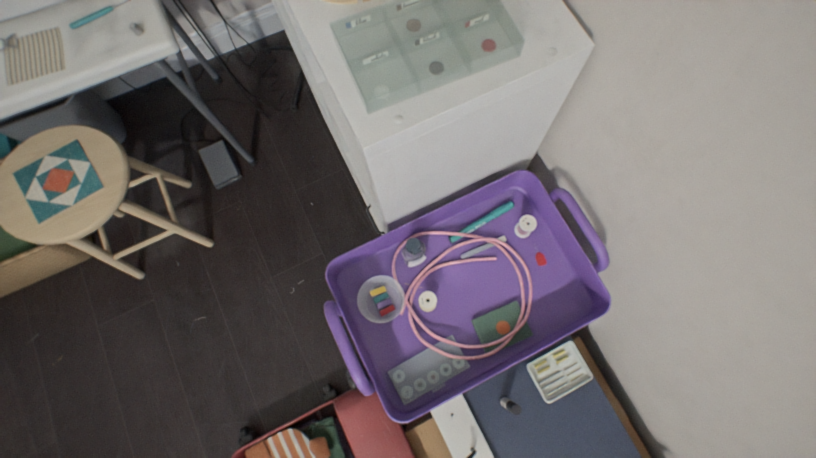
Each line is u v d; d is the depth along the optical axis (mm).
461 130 552
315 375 1390
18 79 846
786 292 448
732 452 683
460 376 739
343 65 503
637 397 928
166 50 890
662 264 625
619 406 984
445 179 693
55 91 857
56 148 1110
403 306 759
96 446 1325
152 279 1473
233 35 1685
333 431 1278
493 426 868
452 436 848
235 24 1651
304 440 1246
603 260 686
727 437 676
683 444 828
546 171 841
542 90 560
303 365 1398
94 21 889
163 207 1548
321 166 1599
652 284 673
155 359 1399
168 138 1627
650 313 719
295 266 1491
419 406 723
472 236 796
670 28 432
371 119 483
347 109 486
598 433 866
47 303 1447
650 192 577
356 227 1533
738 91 396
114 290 1461
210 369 1391
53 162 1097
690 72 434
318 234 1525
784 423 543
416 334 748
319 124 1649
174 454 1320
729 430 662
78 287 1463
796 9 326
